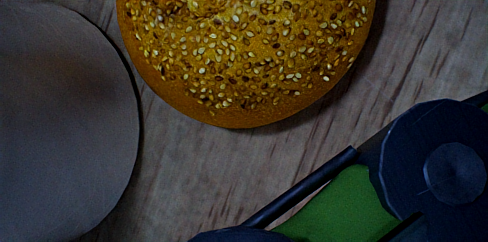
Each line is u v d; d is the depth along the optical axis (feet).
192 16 1.146
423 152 0.495
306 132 1.233
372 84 1.201
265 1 1.116
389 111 1.196
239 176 1.267
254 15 1.119
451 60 1.168
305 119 1.233
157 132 1.303
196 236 0.456
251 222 0.497
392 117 1.195
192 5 1.143
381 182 0.487
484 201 0.496
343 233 0.485
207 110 1.186
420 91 1.182
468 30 1.159
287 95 1.157
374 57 1.199
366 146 0.516
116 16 1.314
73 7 1.335
